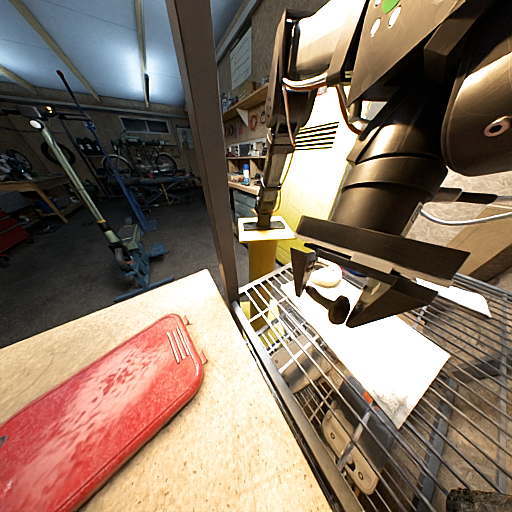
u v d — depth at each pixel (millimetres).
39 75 2856
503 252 693
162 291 310
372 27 90
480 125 61
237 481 126
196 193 5374
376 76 91
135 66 2649
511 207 596
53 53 2289
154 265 1738
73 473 123
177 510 116
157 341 211
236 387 178
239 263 1740
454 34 62
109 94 3733
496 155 63
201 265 1721
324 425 377
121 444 135
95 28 1876
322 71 159
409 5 73
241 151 2064
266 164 379
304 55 175
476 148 65
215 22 1830
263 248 579
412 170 87
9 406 168
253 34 1472
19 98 3208
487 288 347
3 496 115
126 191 2182
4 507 111
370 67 94
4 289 1452
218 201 187
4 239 1906
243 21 1486
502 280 663
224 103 2041
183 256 1888
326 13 137
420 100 86
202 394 173
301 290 177
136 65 2622
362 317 128
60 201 3308
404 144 90
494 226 602
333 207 913
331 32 133
